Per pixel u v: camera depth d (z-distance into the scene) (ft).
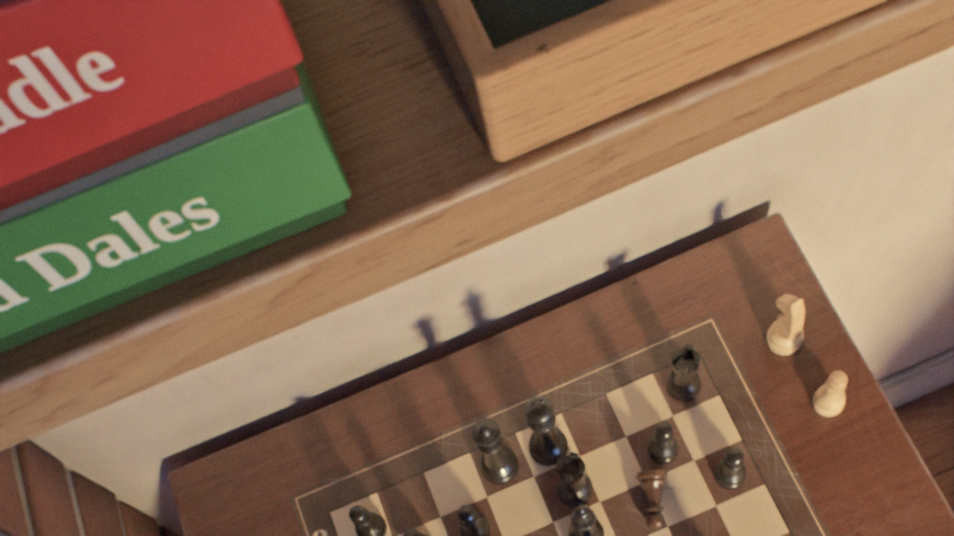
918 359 4.648
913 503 2.465
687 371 2.479
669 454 2.529
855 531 2.457
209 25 0.810
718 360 2.644
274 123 0.919
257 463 2.688
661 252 2.828
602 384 2.658
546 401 2.373
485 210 1.119
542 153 1.088
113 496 2.784
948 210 3.346
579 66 1.000
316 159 0.980
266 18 0.825
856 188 2.958
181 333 1.099
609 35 0.979
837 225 3.119
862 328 4.000
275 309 1.127
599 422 2.623
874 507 2.472
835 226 3.120
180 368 1.156
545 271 2.669
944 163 3.039
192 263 1.064
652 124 1.104
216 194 0.971
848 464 2.515
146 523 2.954
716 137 1.174
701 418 2.596
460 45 0.980
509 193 1.110
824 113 2.543
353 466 2.656
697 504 2.521
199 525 2.646
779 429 2.564
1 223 0.905
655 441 2.517
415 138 1.111
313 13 1.185
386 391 2.719
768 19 1.050
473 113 1.087
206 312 1.084
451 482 2.611
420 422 2.678
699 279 2.730
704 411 2.601
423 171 1.095
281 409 2.761
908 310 4.028
